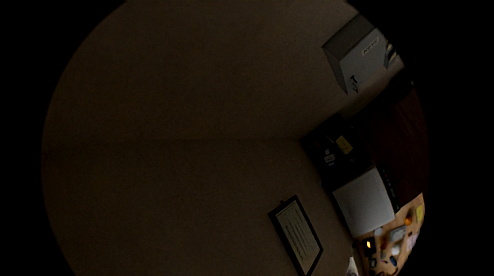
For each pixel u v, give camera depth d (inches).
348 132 36.23
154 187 13.64
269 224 20.08
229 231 15.97
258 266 15.28
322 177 44.91
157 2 4.54
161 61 8.82
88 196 8.94
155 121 14.03
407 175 37.55
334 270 23.13
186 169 17.12
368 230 28.97
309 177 37.63
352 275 27.26
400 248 21.67
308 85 20.20
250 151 27.03
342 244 30.98
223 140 24.14
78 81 5.59
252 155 26.72
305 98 23.68
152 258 9.99
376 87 34.27
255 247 16.64
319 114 34.09
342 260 27.08
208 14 6.91
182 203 14.60
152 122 13.92
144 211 11.83
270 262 16.49
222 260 13.52
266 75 15.18
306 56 14.12
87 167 9.90
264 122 25.54
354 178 33.41
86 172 9.65
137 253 9.46
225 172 20.60
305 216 25.53
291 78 17.24
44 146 6.06
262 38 10.39
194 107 15.13
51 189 6.13
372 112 48.33
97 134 10.72
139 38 6.28
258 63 13.12
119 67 7.23
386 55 14.89
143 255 9.67
